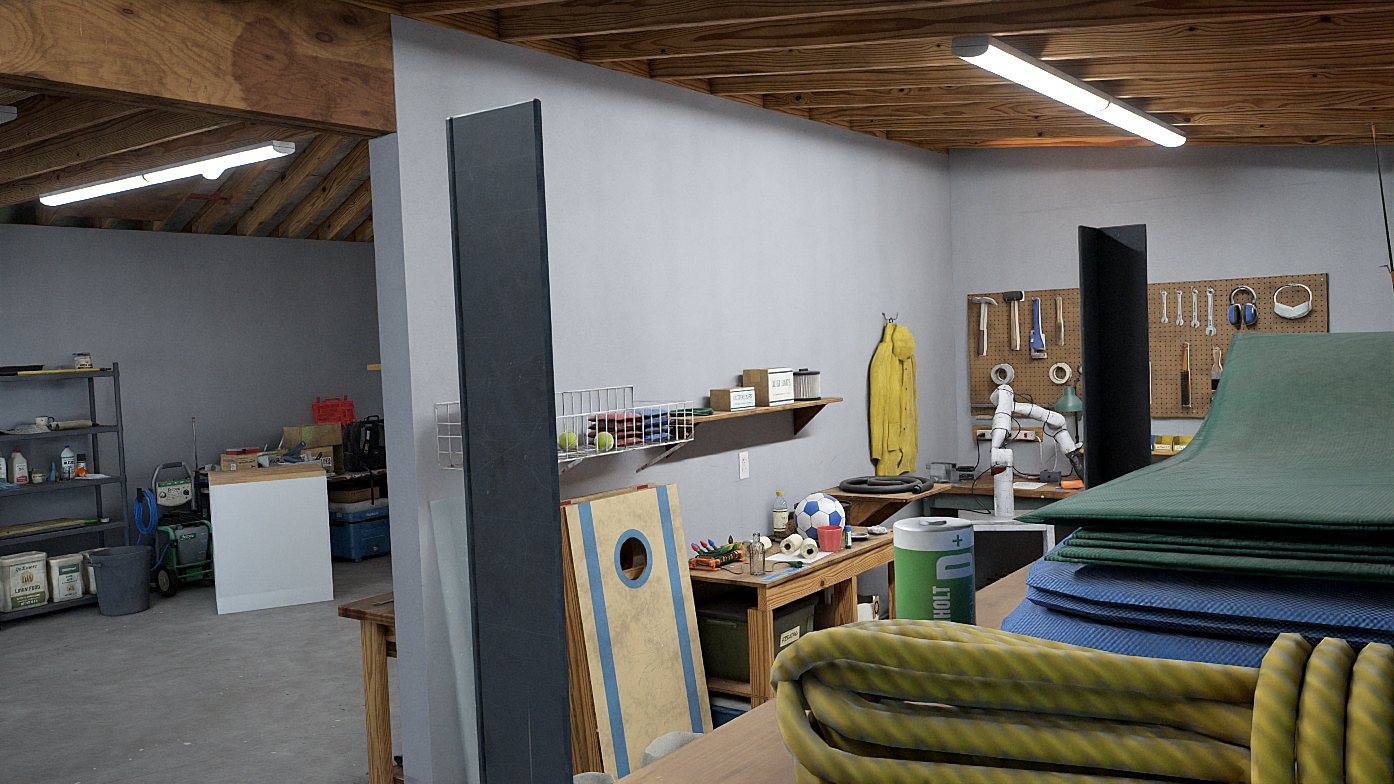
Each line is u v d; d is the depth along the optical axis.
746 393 4.686
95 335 8.598
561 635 0.308
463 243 0.321
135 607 7.948
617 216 4.272
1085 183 6.261
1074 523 0.422
